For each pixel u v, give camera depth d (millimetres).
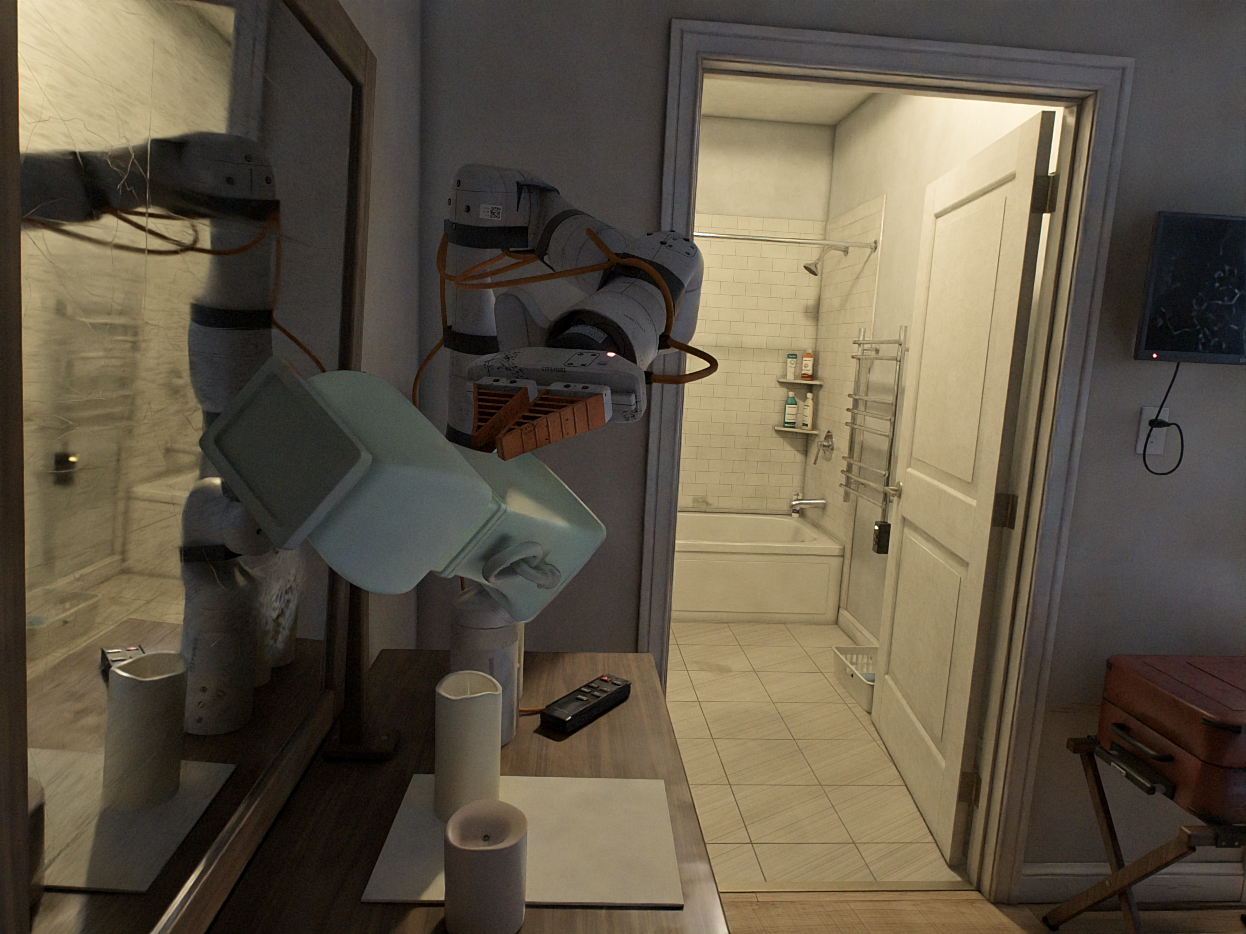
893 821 2424
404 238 1551
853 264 4146
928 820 2390
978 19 1730
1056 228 1879
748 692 3297
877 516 3738
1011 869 2063
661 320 608
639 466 1830
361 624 1001
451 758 870
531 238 914
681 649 3735
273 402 286
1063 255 1866
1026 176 1966
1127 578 1970
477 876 694
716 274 4620
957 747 2195
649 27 1681
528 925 742
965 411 2290
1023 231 1964
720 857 2209
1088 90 1772
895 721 2776
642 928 746
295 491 275
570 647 1886
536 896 776
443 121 1679
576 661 1369
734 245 4601
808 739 2919
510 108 1685
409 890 775
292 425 282
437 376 1762
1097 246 1821
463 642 1037
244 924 726
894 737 2777
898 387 3350
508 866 703
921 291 2767
